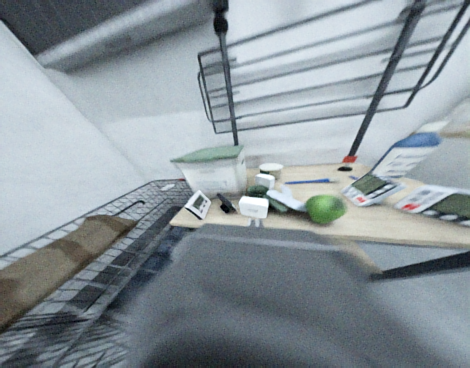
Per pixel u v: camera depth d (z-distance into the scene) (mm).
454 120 341
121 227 338
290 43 322
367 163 535
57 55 366
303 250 55
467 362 329
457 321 393
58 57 370
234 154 248
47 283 225
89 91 491
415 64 316
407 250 610
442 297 446
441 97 352
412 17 248
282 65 354
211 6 276
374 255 607
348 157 425
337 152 519
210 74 367
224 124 506
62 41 355
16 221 402
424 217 221
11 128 400
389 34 289
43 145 459
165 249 772
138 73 422
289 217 264
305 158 563
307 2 275
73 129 537
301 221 249
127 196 750
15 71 411
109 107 528
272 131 497
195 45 352
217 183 323
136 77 431
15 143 406
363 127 370
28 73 435
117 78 443
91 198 587
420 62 312
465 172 319
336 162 554
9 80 400
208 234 70
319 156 545
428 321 400
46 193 462
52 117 483
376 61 322
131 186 777
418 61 312
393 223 218
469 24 237
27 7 318
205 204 320
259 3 285
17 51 416
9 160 395
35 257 285
